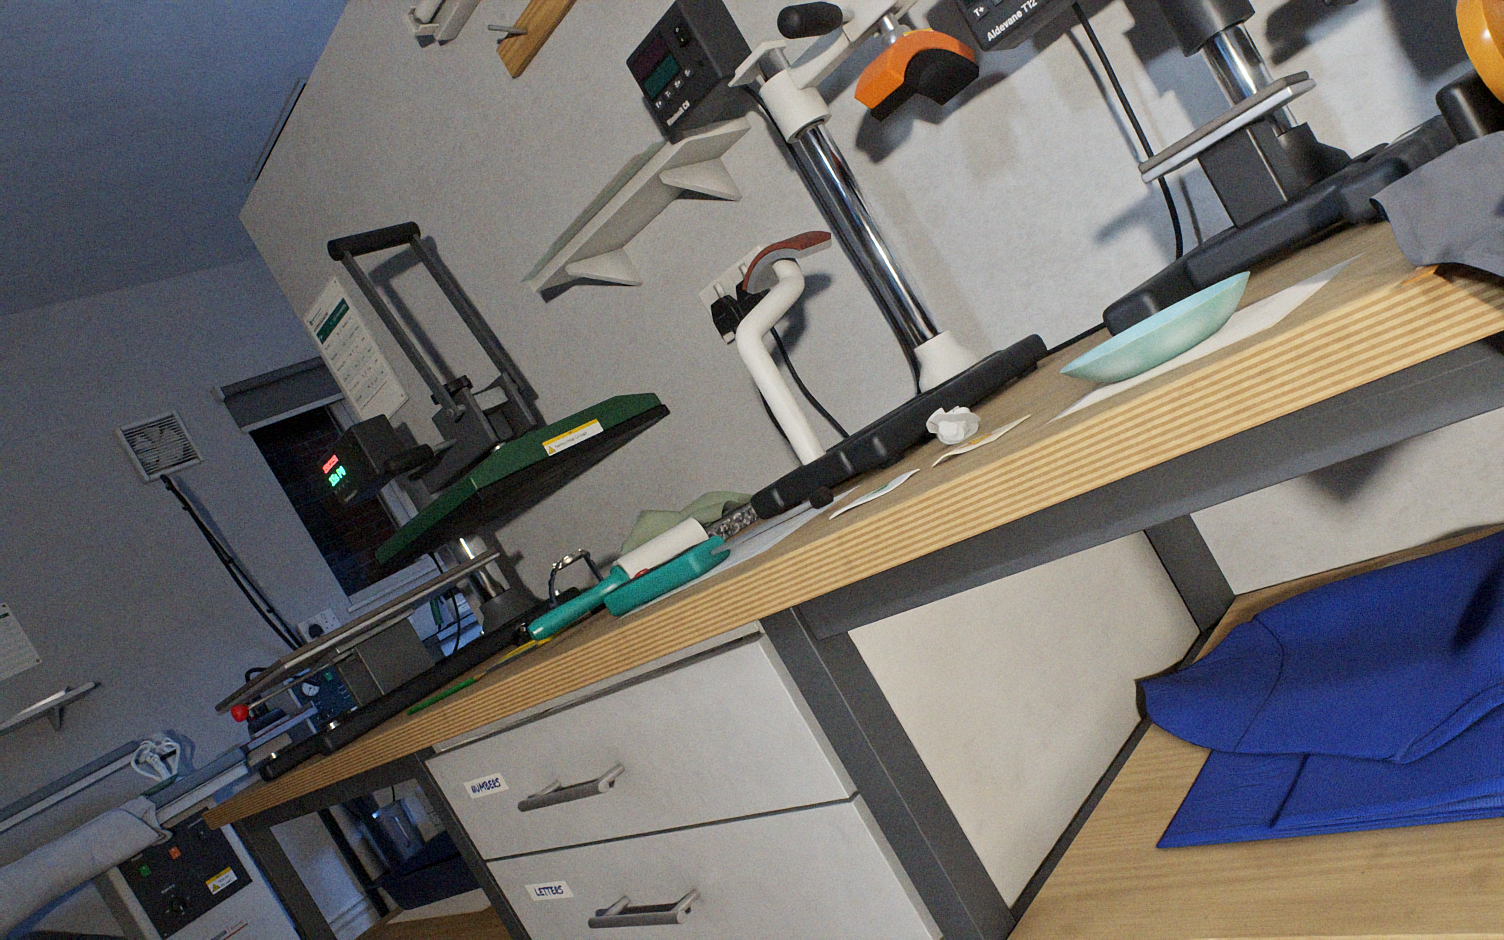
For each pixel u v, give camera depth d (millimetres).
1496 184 444
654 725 962
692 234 1572
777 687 834
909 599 721
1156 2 918
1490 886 595
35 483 3717
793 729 842
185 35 2914
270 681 1532
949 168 1279
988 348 1342
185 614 3877
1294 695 887
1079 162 1179
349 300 2221
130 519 3867
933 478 678
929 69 1072
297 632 4104
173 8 2788
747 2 1361
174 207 3749
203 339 4252
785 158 1419
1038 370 1115
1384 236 605
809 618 789
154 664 3760
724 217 1522
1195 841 783
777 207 1458
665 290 1651
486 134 1766
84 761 3537
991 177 1250
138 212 3651
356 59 1902
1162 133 1113
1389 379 486
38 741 3477
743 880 971
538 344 1897
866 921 881
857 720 793
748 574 757
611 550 2002
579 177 1671
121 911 3066
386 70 1862
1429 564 915
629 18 1488
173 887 3065
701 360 1662
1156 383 538
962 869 810
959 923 809
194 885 3099
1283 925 655
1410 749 728
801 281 1081
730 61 1199
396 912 2003
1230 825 776
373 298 1638
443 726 1165
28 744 3458
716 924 1031
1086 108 1151
